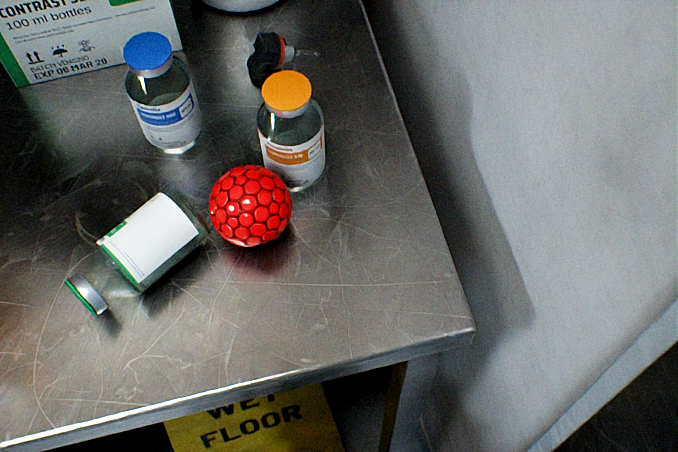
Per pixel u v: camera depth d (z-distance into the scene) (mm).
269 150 583
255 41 668
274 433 1266
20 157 649
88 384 561
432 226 616
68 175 641
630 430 465
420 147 896
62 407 553
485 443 909
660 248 409
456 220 810
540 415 677
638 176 414
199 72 688
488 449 901
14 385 561
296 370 564
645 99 390
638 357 435
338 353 569
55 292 593
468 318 580
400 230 614
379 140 653
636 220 427
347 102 671
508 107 584
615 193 445
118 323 582
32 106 673
